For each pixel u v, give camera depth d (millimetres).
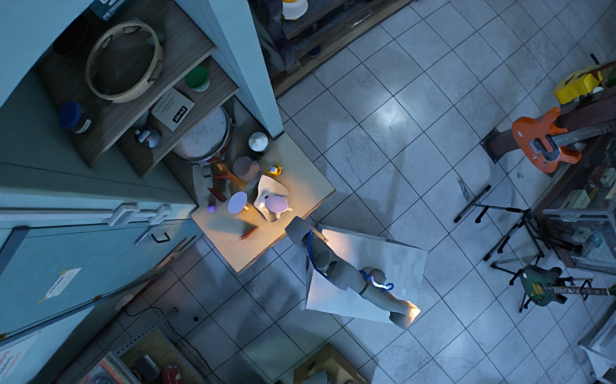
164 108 1091
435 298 2374
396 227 2366
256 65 794
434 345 2374
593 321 2418
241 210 1543
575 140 1306
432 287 2373
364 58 2361
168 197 1236
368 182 2361
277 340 2345
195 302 2330
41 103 705
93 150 776
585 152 2248
